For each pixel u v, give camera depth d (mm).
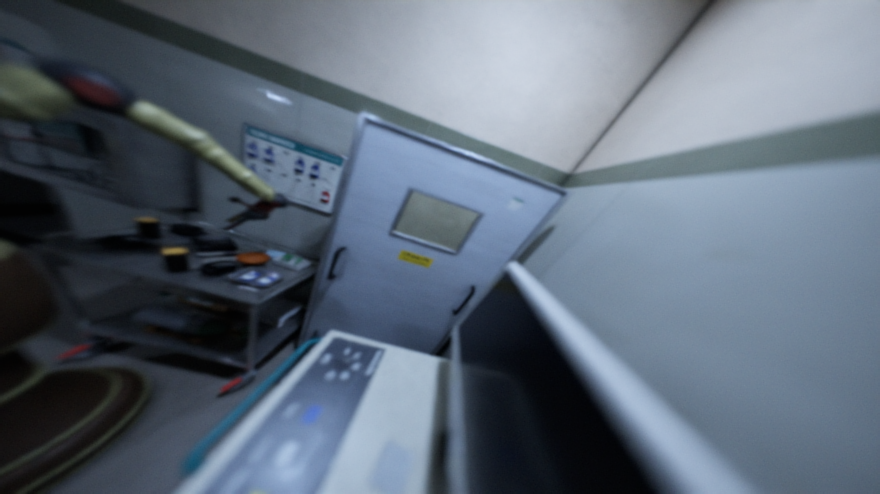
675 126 520
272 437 374
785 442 197
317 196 1004
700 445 240
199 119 880
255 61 773
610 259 485
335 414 439
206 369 1004
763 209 294
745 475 207
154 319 895
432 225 1058
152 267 711
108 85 379
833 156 260
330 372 521
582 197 725
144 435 749
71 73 350
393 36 721
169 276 699
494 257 811
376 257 843
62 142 929
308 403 442
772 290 250
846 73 292
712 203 355
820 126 284
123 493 629
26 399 553
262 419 393
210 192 1040
